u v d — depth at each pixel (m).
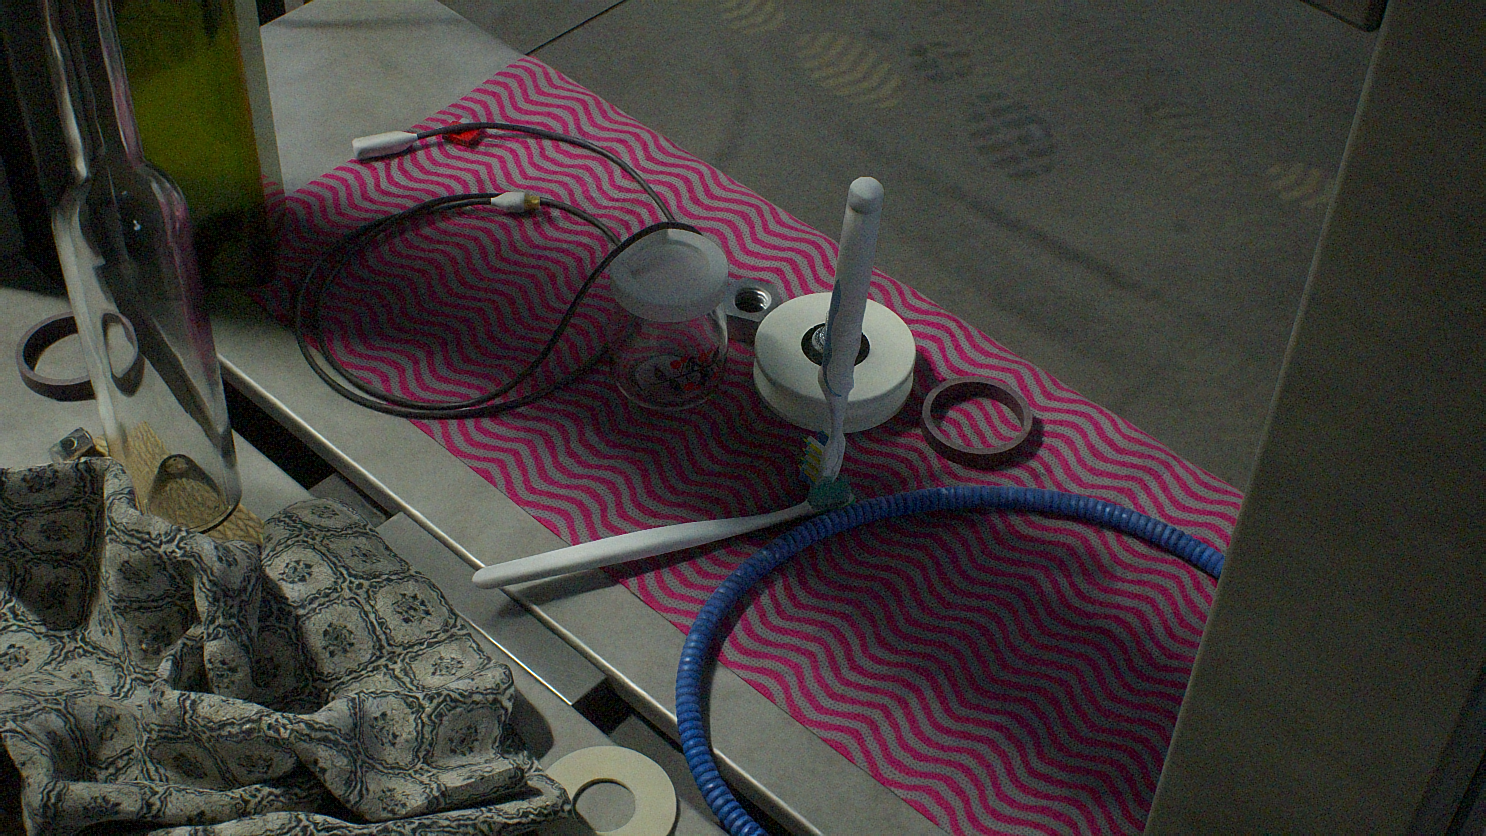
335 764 0.812
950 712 0.912
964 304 2.306
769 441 1.024
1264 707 0.535
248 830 0.796
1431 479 0.456
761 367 1.030
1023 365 1.067
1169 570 0.975
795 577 0.963
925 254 2.363
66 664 0.902
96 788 0.798
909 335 1.048
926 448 1.025
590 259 1.114
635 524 0.983
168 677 0.834
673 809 0.869
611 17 2.669
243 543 0.930
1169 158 2.506
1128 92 2.597
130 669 0.894
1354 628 0.497
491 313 1.081
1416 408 0.449
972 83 2.598
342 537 0.952
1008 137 2.523
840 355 0.928
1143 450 1.024
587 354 1.063
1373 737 0.512
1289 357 0.468
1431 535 0.465
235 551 0.875
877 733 0.903
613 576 0.958
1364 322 0.447
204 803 0.809
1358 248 0.438
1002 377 1.060
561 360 1.059
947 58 2.633
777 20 2.678
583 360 1.060
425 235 1.124
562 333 1.003
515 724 0.900
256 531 0.966
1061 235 2.396
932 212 2.417
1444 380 0.440
